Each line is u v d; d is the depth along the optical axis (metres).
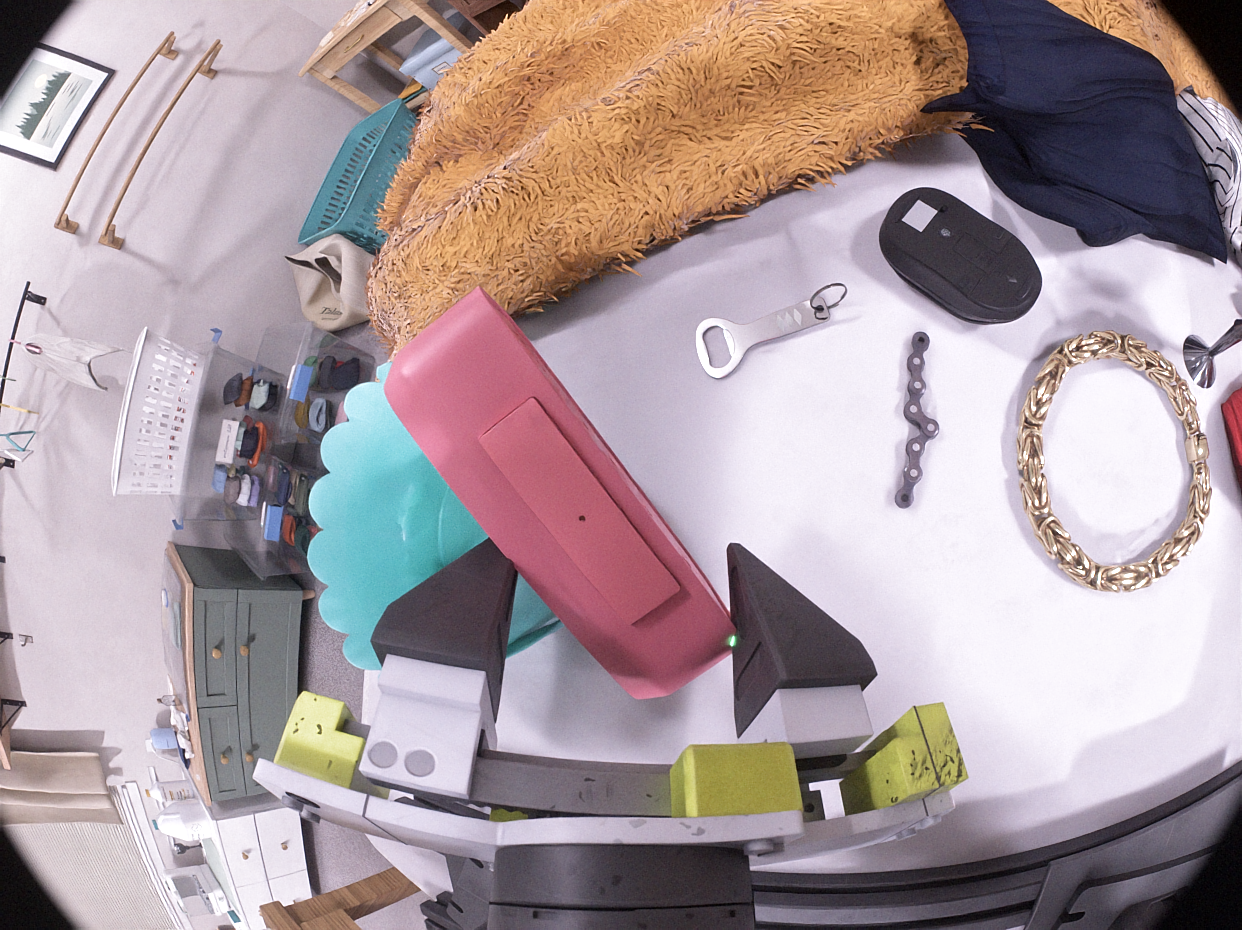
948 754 0.084
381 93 1.637
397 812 0.073
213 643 1.131
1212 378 0.131
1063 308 0.202
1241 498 0.112
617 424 0.340
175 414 0.974
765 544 0.280
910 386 0.242
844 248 0.278
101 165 0.727
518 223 0.353
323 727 0.090
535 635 0.278
